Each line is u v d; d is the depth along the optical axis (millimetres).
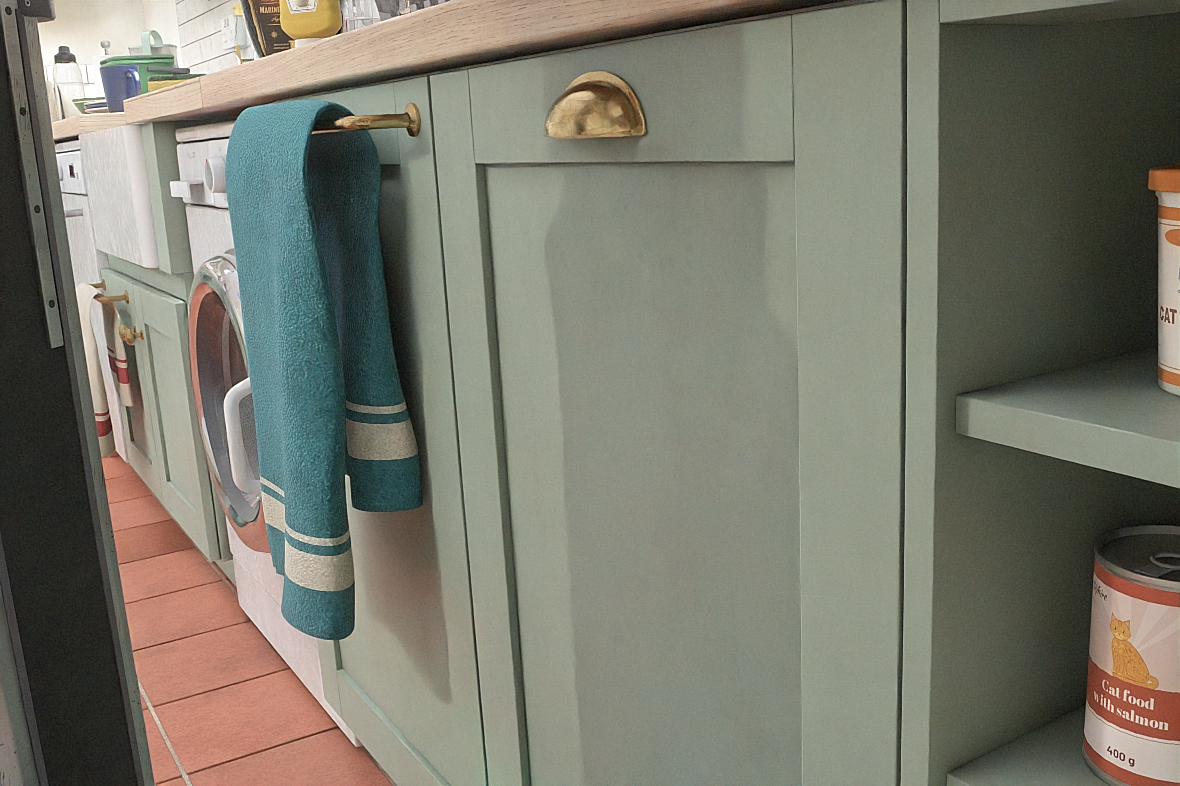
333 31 1289
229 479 1773
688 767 745
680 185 649
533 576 898
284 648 1783
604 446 770
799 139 547
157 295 2022
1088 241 540
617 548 778
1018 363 527
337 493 1020
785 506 615
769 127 565
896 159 497
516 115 784
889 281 513
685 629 721
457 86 854
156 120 1832
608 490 775
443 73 872
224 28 3380
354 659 1360
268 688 1744
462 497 978
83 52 4436
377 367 1008
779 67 551
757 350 614
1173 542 540
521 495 893
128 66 2496
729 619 677
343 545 1035
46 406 716
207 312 1717
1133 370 532
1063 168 522
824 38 522
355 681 1372
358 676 1358
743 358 626
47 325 712
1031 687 575
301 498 1035
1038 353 533
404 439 1028
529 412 858
